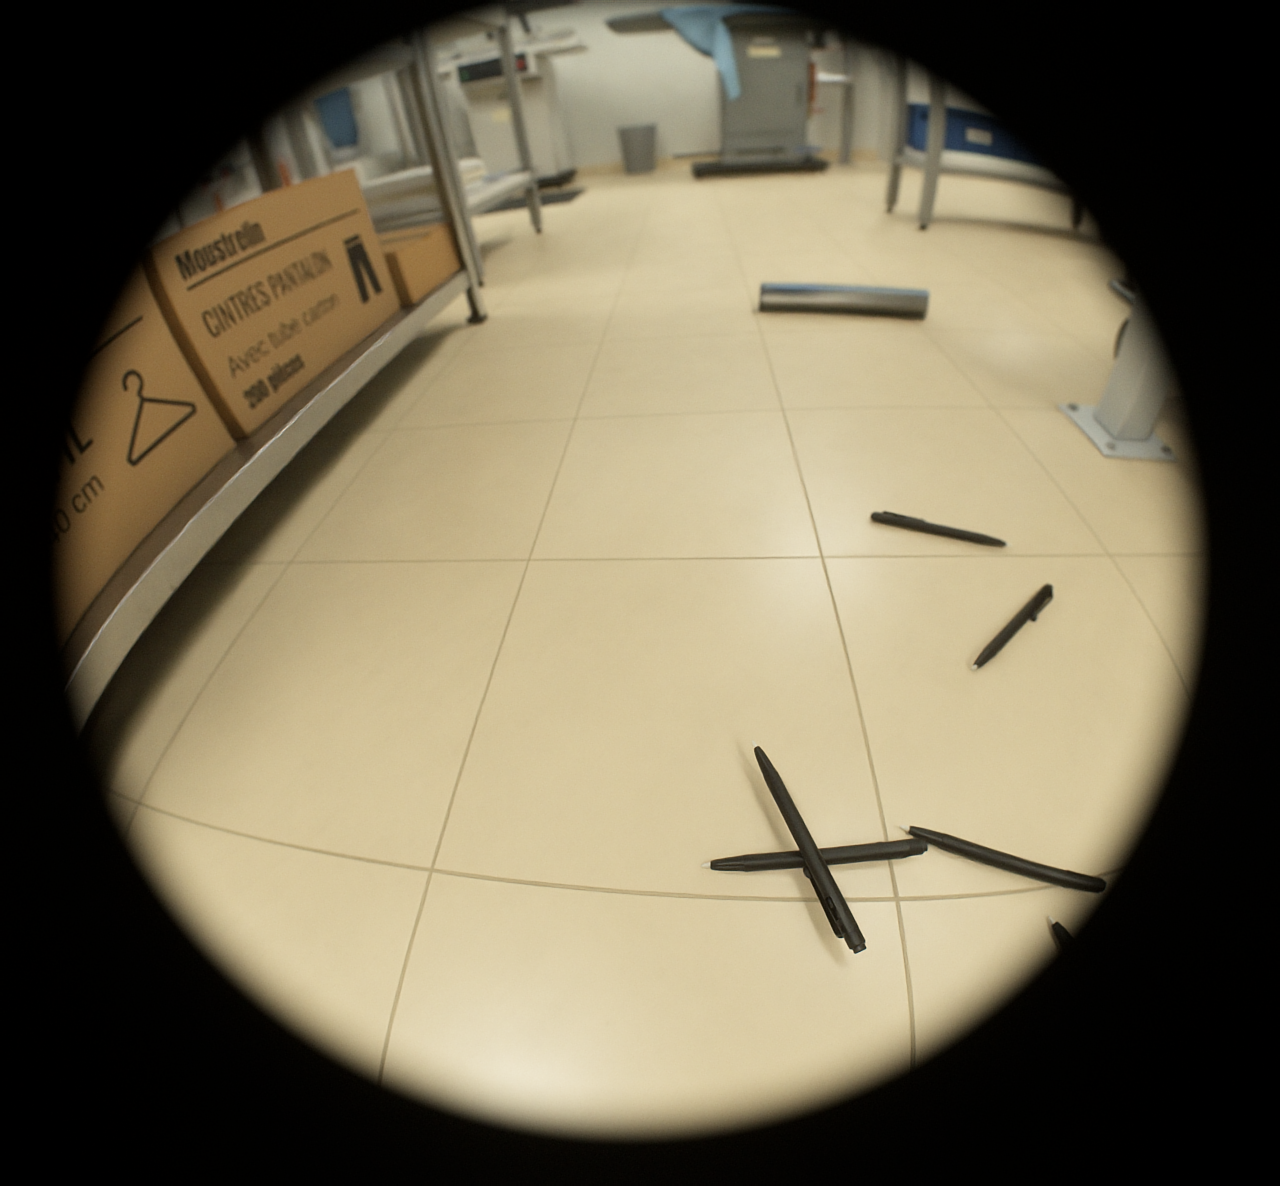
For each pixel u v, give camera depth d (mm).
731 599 464
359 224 730
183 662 474
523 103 2706
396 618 490
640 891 302
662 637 441
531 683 421
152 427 437
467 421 773
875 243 1352
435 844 333
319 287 659
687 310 1033
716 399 741
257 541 610
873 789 330
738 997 255
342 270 703
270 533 619
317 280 654
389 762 380
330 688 436
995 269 1137
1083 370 729
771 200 1988
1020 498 523
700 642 433
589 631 454
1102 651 378
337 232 683
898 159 1537
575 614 470
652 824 331
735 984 260
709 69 2934
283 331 602
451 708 411
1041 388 692
